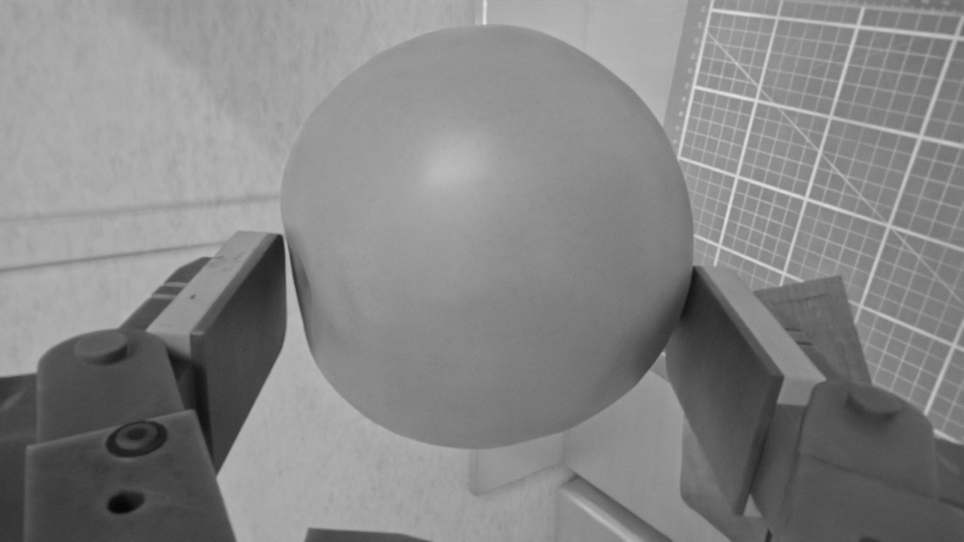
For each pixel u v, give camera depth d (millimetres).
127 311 427
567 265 87
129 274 422
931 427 74
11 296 390
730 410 95
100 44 386
